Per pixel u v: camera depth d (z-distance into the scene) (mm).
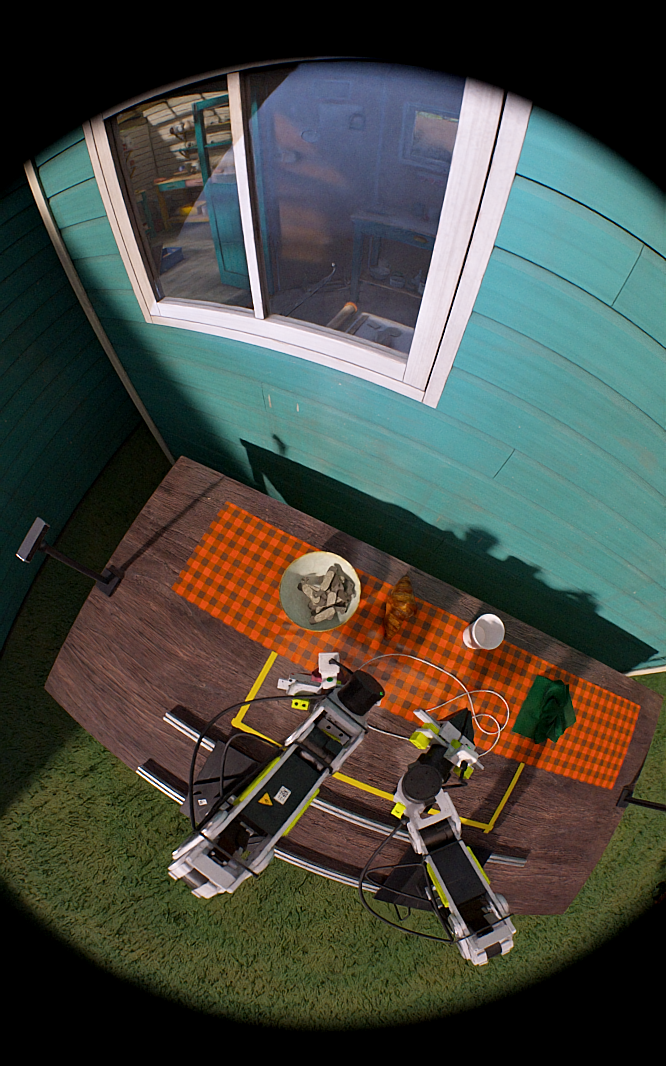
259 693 763
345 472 1029
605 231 201
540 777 676
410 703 758
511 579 1074
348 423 822
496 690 764
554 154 146
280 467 1193
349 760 711
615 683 754
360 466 962
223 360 804
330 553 809
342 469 1026
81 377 1362
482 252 331
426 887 503
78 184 335
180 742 712
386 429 783
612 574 750
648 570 645
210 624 816
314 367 704
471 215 287
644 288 228
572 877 531
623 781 638
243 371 814
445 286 410
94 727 705
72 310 1079
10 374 959
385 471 925
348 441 887
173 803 1234
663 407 344
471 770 534
